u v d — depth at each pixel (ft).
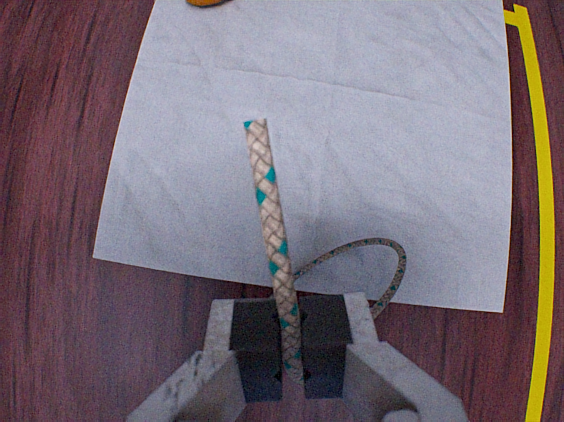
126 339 0.879
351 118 0.983
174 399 0.214
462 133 0.995
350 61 1.006
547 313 0.939
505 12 1.074
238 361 0.258
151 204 0.926
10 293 0.875
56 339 0.867
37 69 0.965
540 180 0.993
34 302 0.876
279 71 0.991
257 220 0.933
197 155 0.949
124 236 0.911
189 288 0.905
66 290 0.886
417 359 0.907
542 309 0.940
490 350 0.918
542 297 0.944
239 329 0.268
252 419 0.867
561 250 0.968
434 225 0.954
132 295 0.895
